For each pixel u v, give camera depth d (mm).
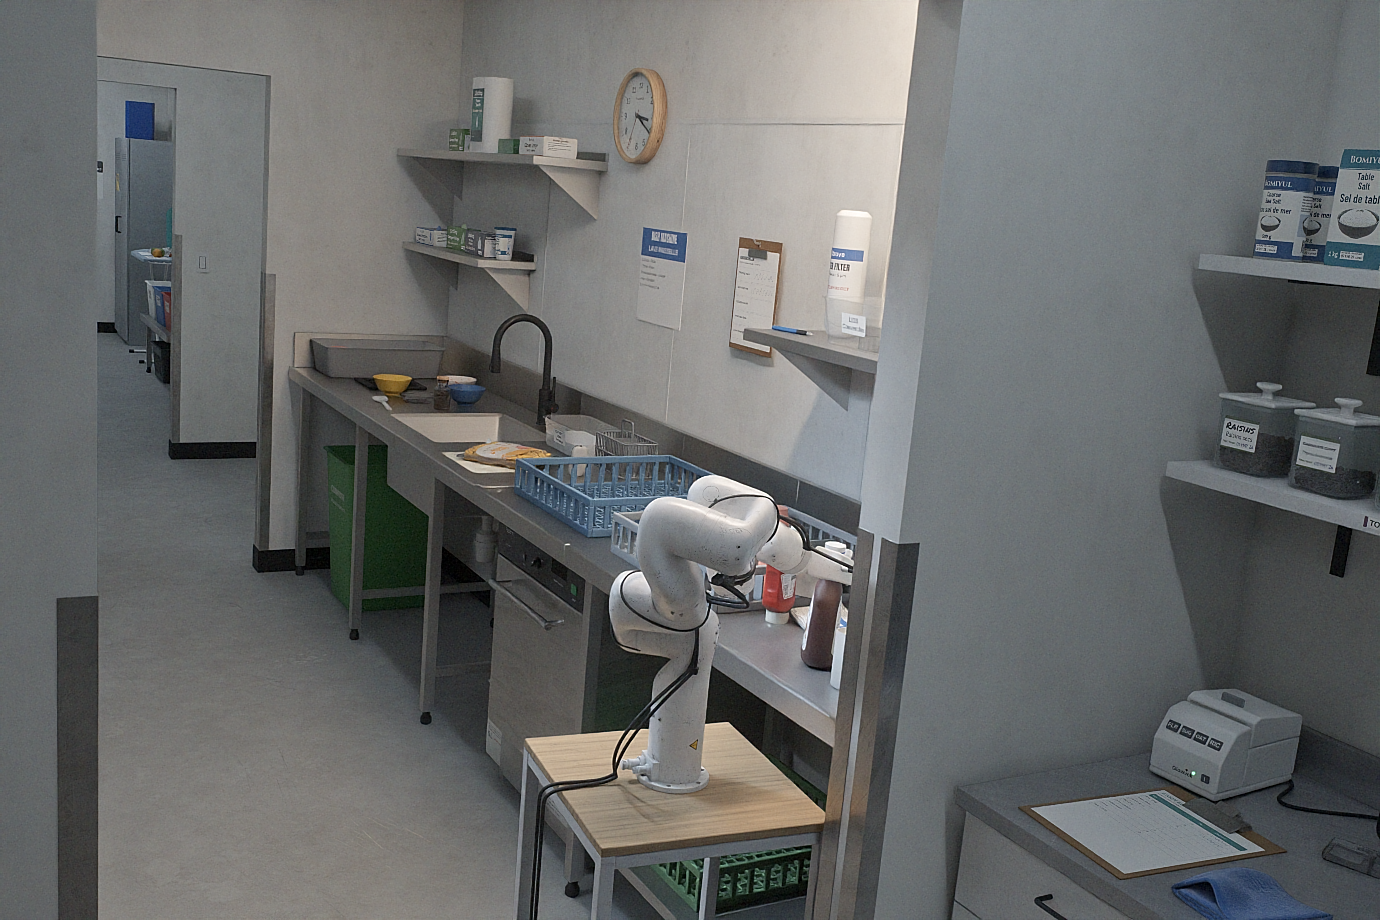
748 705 3723
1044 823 2043
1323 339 2294
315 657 4975
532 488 3860
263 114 7759
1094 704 2313
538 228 5176
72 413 1431
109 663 4745
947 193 1930
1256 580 2419
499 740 4181
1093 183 2061
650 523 2037
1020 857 2070
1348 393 2256
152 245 12103
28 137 1357
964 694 2157
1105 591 2266
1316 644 2318
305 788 3935
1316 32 2228
